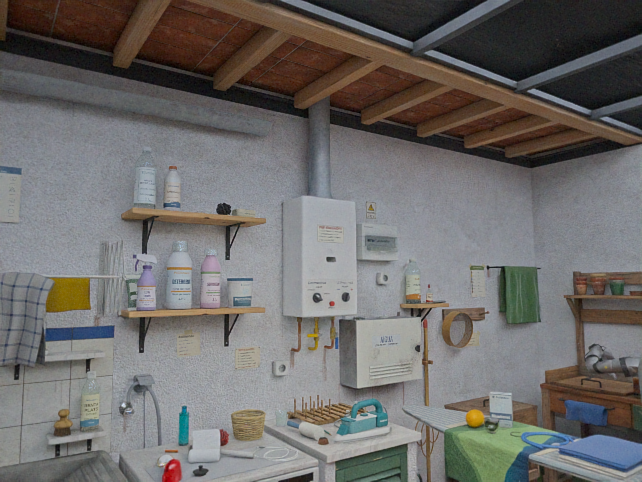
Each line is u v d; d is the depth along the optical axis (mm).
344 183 2742
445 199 3202
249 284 2186
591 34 1884
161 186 2167
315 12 1681
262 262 2415
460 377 3142
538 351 3638
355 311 2459
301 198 2346
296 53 2107
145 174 1974
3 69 1743
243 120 2269
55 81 1837
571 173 3504
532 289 3495
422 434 2916
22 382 1805
